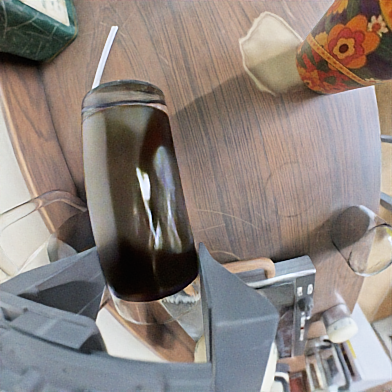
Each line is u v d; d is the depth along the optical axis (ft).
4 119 0.469
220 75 0.537
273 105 0.544
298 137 0.566
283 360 1.219
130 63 0.560
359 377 1.791
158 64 0.550
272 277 0.650
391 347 3.502
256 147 0.606
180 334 1.189
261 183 0.649
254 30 0.456
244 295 0.179
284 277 0.632
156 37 0.511
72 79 0.609
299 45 0.447
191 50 0.517
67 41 0.514
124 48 0.538
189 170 0.677
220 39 0.488
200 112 0.595
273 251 0.746
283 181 0.631
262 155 0.612
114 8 0.472
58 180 0.703
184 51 0.521
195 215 0.742
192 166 0.670
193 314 0.786
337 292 0.789
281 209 0.671
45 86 0.636
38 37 0.402
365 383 1.819
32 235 0.595
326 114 0.516
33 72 0.569
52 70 0.601
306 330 0.751
